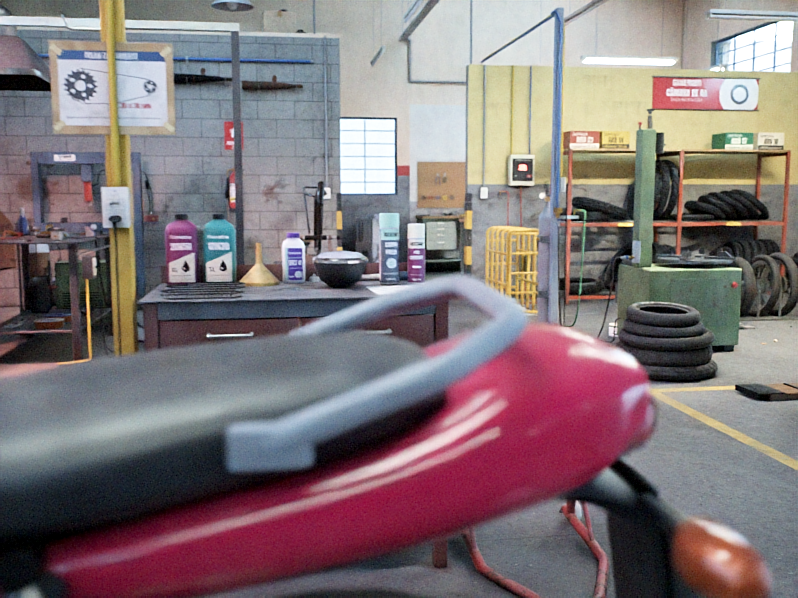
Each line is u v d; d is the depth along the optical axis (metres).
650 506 0.702
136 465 0.574
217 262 2.724
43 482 0.561
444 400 0.663
